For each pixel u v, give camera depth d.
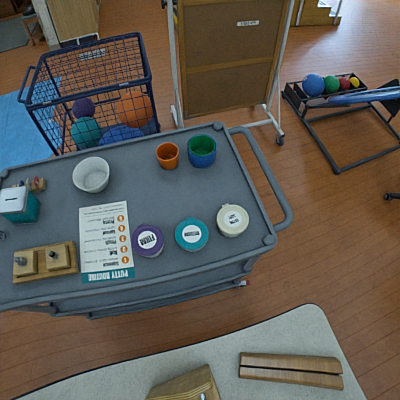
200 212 0.670
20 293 0.496
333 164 1.743
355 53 2.873
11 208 0.558
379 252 1.334
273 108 2.170
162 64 2.582
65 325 1.077
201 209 0.676
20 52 2.921
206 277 0.870
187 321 1.139
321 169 1.766
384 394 0.906
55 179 0.723
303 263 1.337
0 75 2.585
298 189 1.665
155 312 1.165
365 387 0.920
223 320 1.143
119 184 0.721
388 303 1.135
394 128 2.038
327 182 1.694
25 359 0.972
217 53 1.445
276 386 0.465
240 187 0.719
